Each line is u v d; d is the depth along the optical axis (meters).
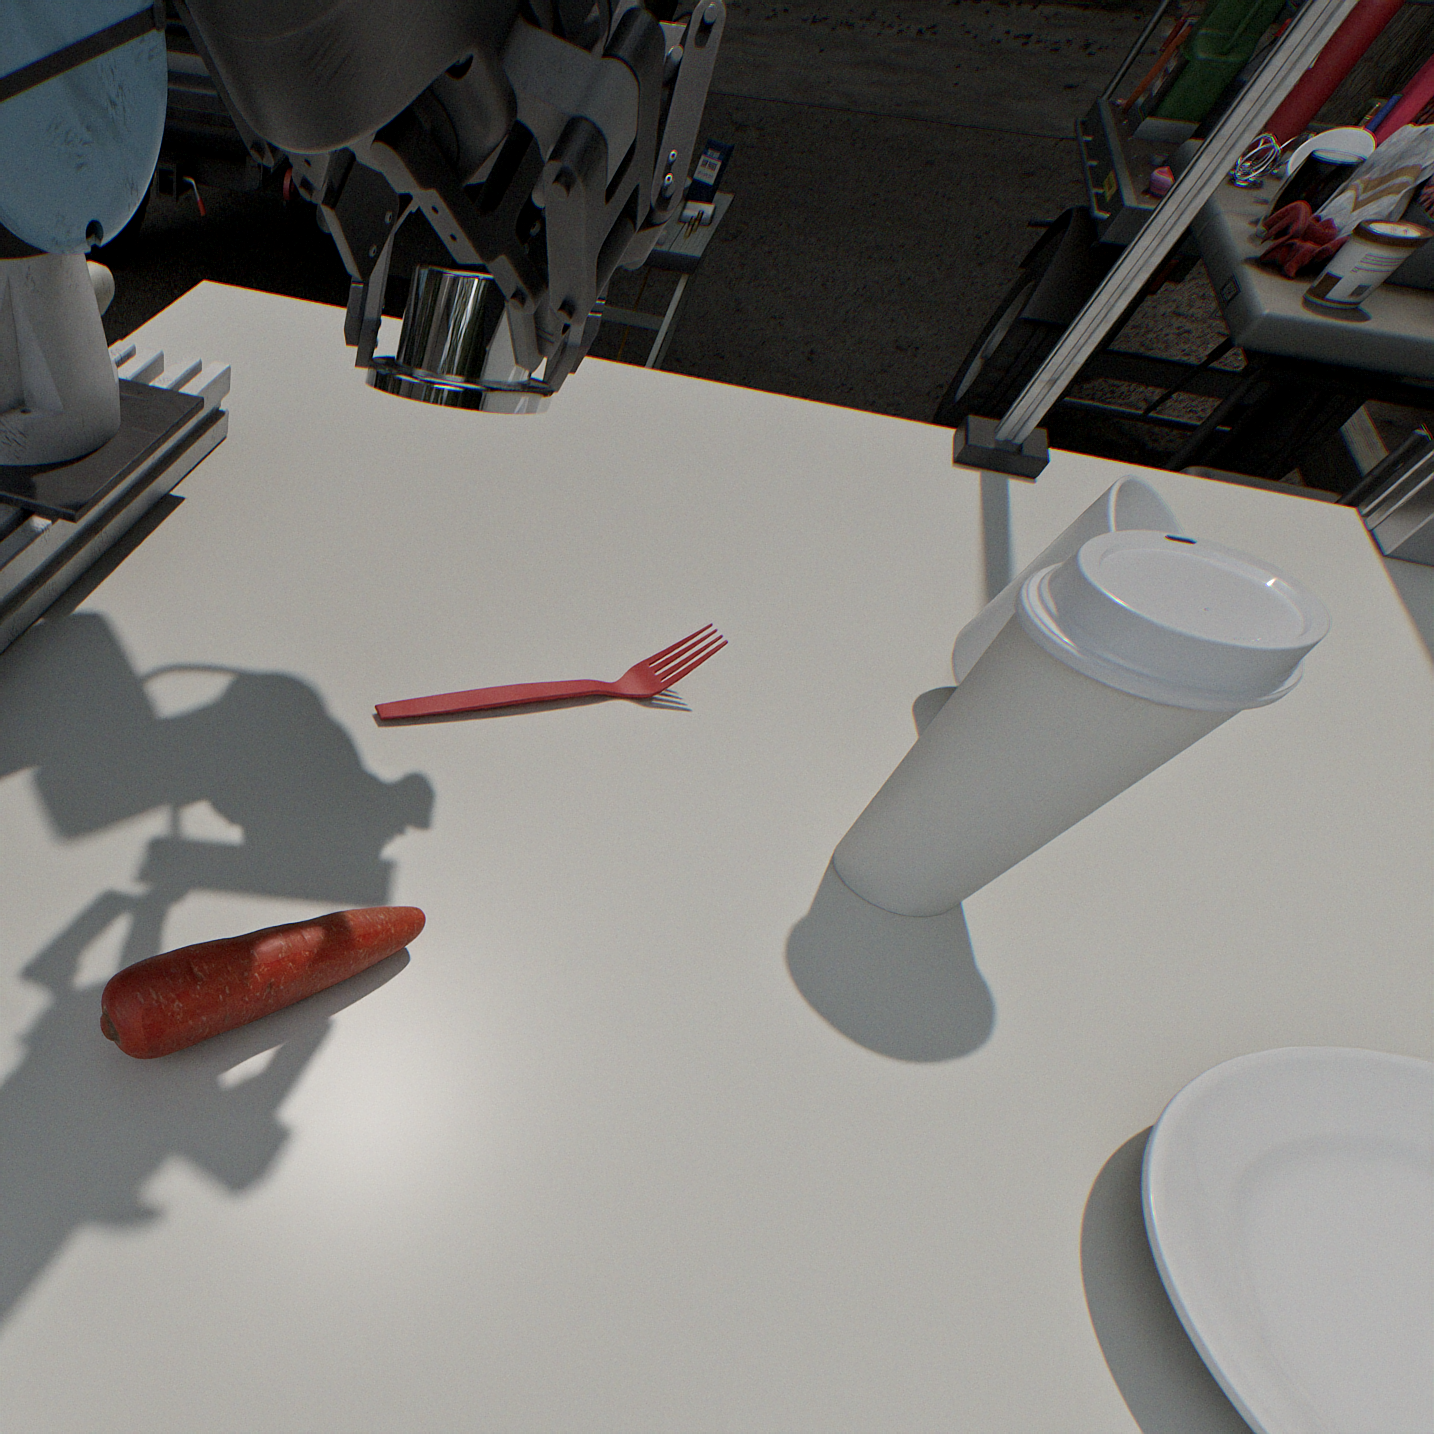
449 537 0.532
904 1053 0.333
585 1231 0.292
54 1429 0.256
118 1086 0.319
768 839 0.395
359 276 0.278
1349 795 0.418
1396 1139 0.299
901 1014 0.343
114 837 0.388
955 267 3.523
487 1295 0.279
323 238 3.568
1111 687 0.272
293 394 0.636
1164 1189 0.277
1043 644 0.279
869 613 0.495
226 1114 0.313
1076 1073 0.329
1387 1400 0.259
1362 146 1.343
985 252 3.626
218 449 0.587
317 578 0.504
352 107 0.172
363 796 0.405
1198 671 0.259
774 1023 0.339
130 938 0.357
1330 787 0.421
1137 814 0.408
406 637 0.474
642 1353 0.270
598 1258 0.287
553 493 0.564
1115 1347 0.274
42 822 0.392
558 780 0.414
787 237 3.684
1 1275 0.280
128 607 0.485
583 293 0.211
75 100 0.296
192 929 0.360
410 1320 0.275
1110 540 0.283
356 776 0.413
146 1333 0.271
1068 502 0.569
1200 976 0.356
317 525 0.536
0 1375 0.264
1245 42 2.074
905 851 0.350
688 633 0.481
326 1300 0.278
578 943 0.360
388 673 0.457
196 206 3.756
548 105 0.176
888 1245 0.291
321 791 0.407
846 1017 0.342
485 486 0.567
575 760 0.422
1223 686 0.260
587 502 0.558
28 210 0.315
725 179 4.117
